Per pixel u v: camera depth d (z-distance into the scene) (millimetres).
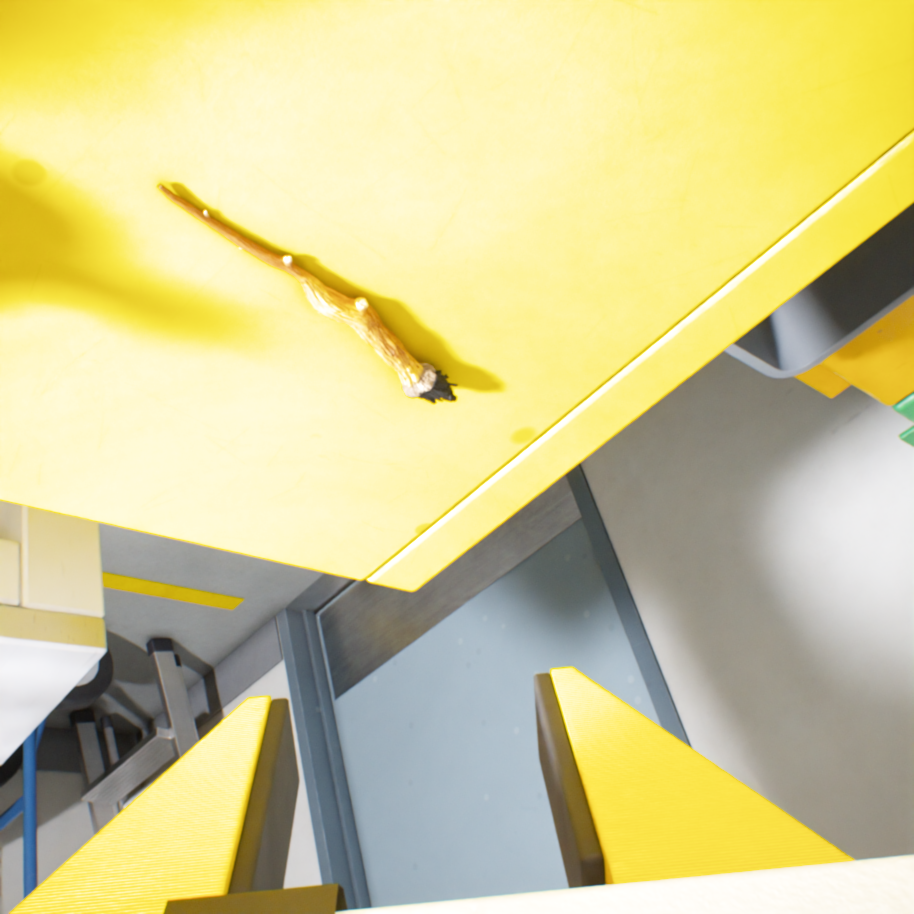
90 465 326
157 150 242
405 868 2085
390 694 2246
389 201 271
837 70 272
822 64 269
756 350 905
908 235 881
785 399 1636
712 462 1706
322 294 284
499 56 244
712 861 84
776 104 276
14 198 243
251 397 319
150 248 264
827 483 1549
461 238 287
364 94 244
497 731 1999
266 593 2401
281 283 285
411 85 245
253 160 251
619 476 1840
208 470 342
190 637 2479
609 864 85
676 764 97
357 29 230
